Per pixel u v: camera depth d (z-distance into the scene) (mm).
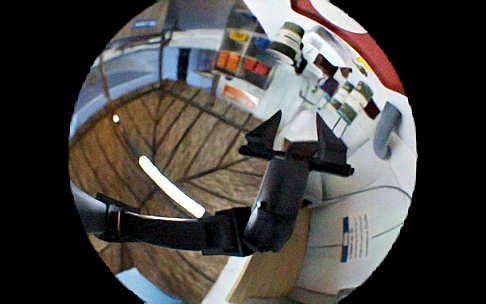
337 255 133
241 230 120
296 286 145
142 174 2214
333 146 80
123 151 1787
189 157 2708
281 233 82
